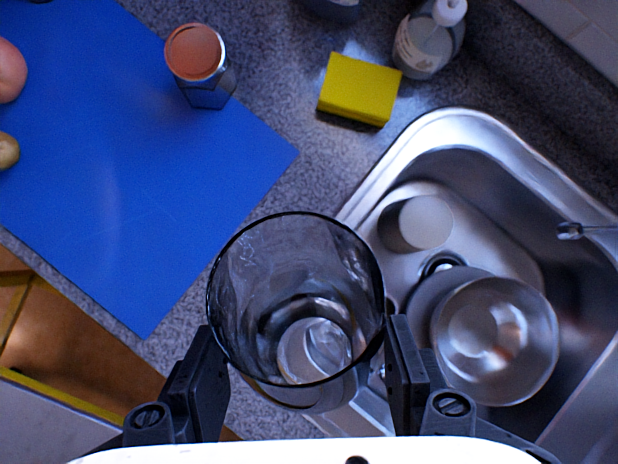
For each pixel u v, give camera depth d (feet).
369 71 1.819
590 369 1.971
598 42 1.567
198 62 1.602
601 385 1.959
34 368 4.608
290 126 1.945
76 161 1.896
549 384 2.110
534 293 2.072
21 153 1.887
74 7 1.914
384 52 1.971
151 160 1.908
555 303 2.409
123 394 4.637
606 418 1.956
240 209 1.917
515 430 2.091
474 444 0.273
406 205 2.105
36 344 4.616
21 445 2.033
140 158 1.907
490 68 1.977
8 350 4.603
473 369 2.245
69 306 4.641
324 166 1.946
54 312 4.633
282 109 1.946
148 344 1.894
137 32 1.922
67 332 4.633
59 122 1.897
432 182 2.491
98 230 1.891
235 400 1.901
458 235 2.494
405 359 0.425
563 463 1.942
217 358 0.500
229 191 1.918
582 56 1.673
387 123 1.962
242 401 1.903
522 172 1.972
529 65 1.797
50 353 4.619
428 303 2.410
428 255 2.479
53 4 1.911
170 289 1.896
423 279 2.474
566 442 1.945
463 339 2.292
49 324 4.628
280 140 1.933
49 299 4.635
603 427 1.954
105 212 1.894
